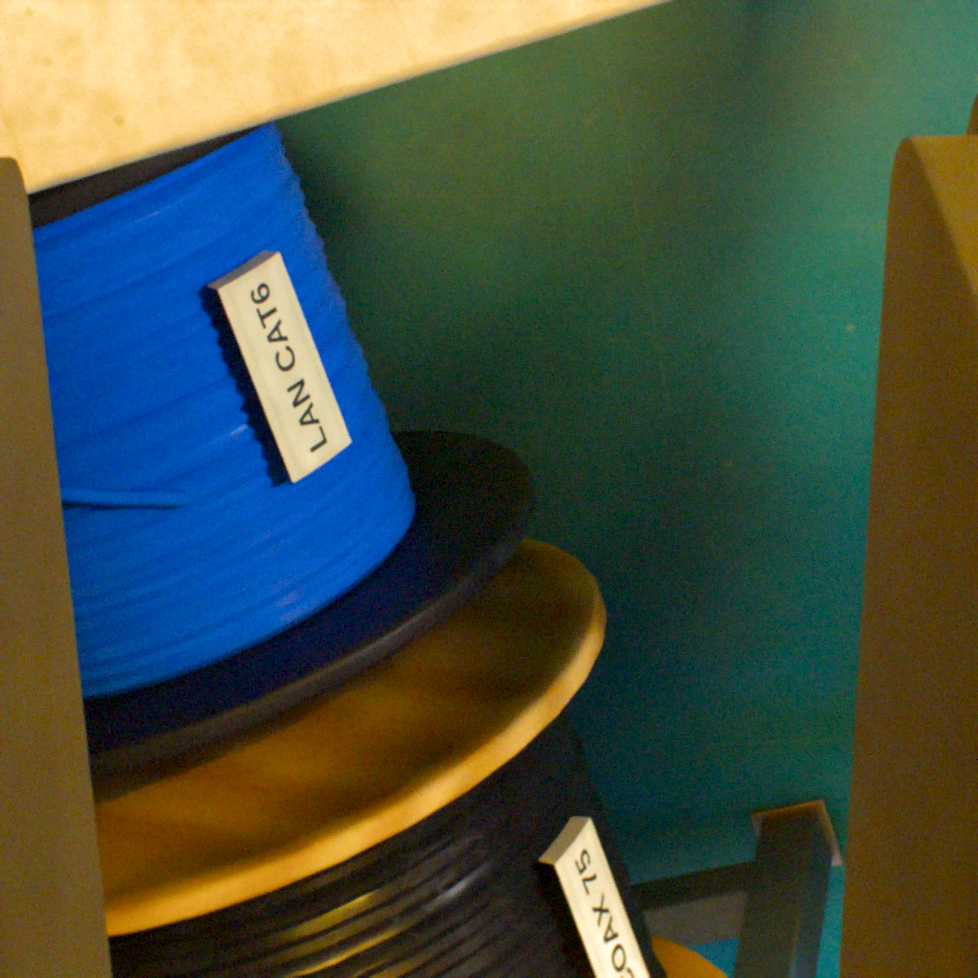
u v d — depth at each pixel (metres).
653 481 1.235
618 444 1.231
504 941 0.973
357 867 0.938
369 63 0.240
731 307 1.196
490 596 1.062
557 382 1.225
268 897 0.935
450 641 1.033
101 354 0.899
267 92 0.243
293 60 0.241
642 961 1.024
